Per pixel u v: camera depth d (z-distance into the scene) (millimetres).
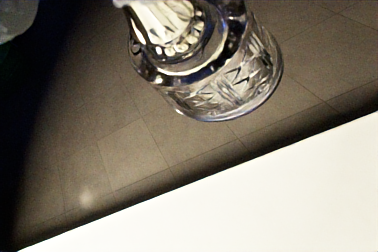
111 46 1680
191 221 163
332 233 124
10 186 1576
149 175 1050
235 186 158
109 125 1329
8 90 2193
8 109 2120
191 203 169
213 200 162
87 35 1947
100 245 192
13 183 1573
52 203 1295
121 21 1760
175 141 1056
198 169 943
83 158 1322
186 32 70
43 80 2008
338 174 133
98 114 1423
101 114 1408
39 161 1528
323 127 781
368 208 121
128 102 1330
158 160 1059
